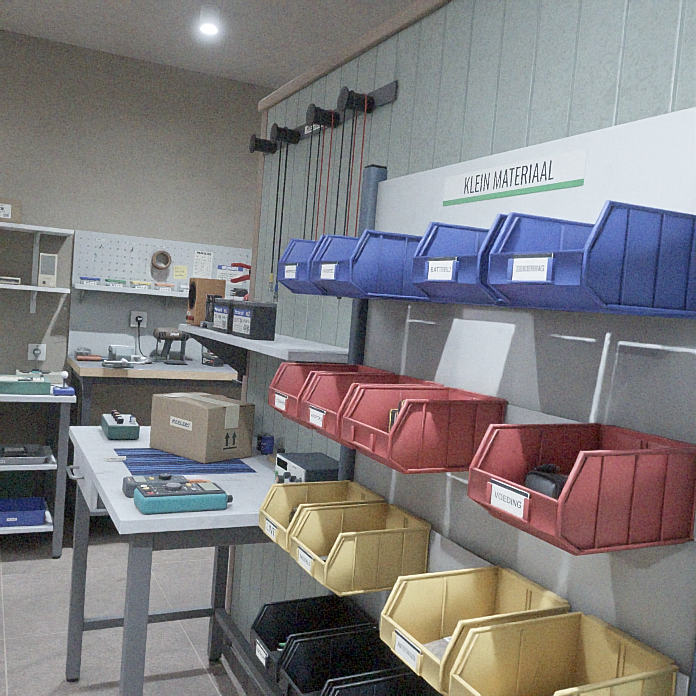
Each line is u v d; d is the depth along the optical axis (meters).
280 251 2.261
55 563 3.269
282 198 2.130
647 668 0.829
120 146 3.944
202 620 2.822
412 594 1.010
